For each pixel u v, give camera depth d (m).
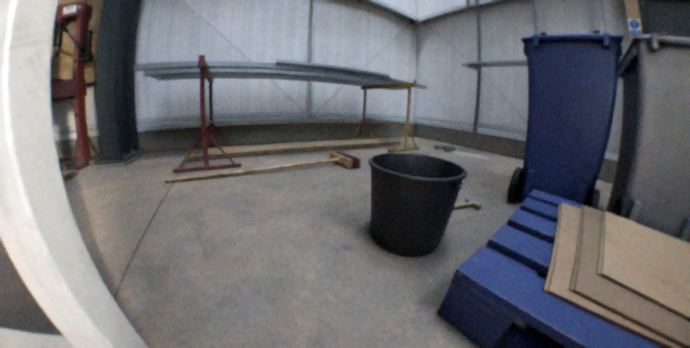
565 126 0.624
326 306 0.399
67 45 0.997
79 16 0.830
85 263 0.098
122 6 1.120
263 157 1.736
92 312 0.084
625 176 0.401
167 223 0.648
